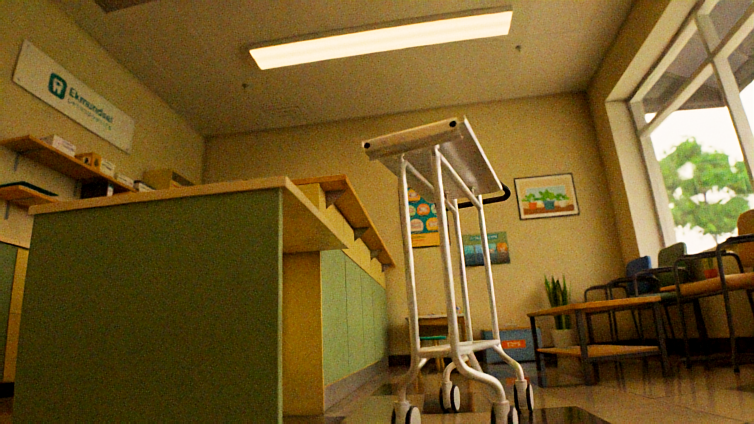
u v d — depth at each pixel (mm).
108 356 1099
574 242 4569
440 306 4631
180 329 1085
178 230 1165
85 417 1062
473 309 4563
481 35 3916
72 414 1070
